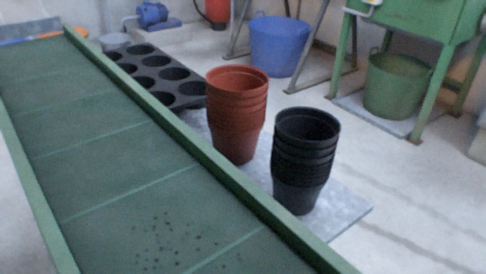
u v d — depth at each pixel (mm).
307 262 421
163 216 469
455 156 1863
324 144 522
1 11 2447
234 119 645
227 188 521
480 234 1416
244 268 410
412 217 1479
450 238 1392
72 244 422
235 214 479
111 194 497
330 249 410
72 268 369
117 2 2954
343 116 2146
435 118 2176
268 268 412
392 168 1750
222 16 3201
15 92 724
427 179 1692
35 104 688
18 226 1322
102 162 553
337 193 676
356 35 2528
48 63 850
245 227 461
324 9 2174
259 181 692
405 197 1580
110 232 441
